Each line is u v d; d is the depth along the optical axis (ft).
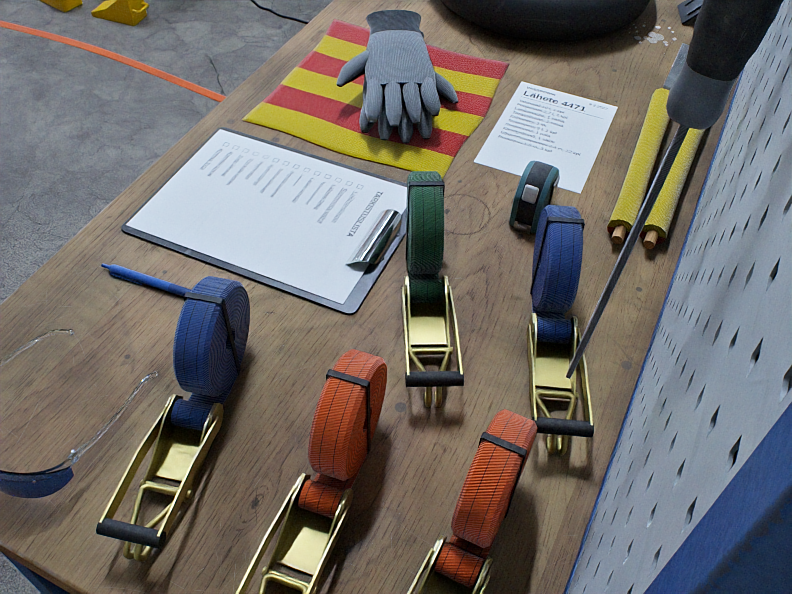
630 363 2.643
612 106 3.628
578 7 3.777
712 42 1.054
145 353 2.633
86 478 2.321
